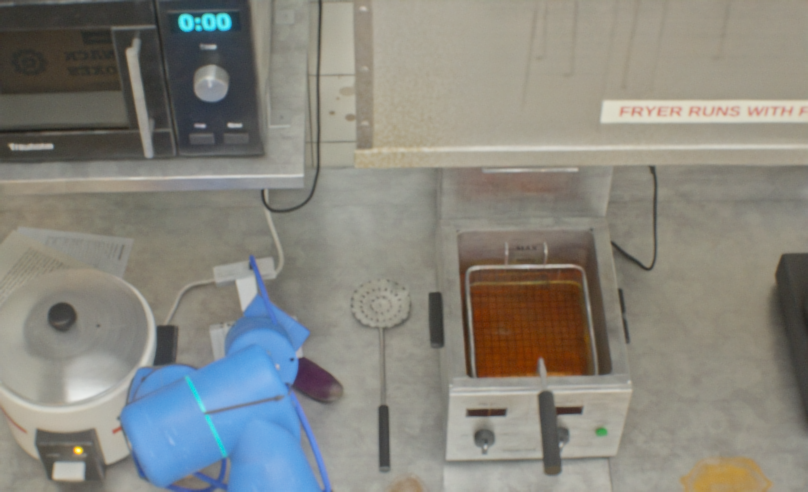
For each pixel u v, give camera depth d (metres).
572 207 2.167
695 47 1.362
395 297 2.319
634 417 2.178
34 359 1.981
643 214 2.439
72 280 2.079
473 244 2.190
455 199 2.146
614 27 1.340
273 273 2.089
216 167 1.823
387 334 2.276
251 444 1.548
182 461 1.529
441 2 1.312
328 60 2.195
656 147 1.463
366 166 1.473
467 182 2.118
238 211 2.437
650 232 2.414
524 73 1.385
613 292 2.088
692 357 2.250
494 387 1.981
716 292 2.333
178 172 1.817
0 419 2.165
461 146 1.462
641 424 2.170
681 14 1.329
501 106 1.419
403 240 2.399
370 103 1.405
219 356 2.108
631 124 1.443
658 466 2.122
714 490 2.094
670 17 1.332
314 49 2.176
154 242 2.392
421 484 2.102
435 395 2.203
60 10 1.620
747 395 2.203
